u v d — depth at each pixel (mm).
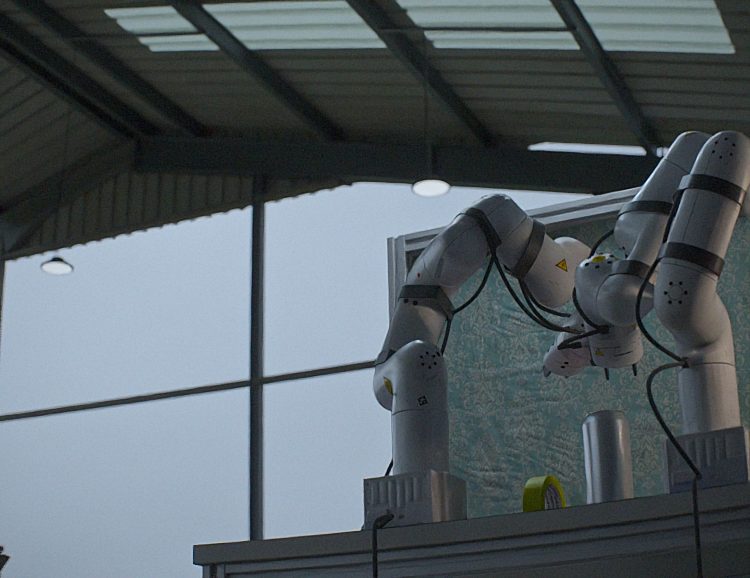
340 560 1761
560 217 2566
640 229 1764
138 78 15895
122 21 14319
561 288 1983
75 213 17758
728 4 11027
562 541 1638
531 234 1990
